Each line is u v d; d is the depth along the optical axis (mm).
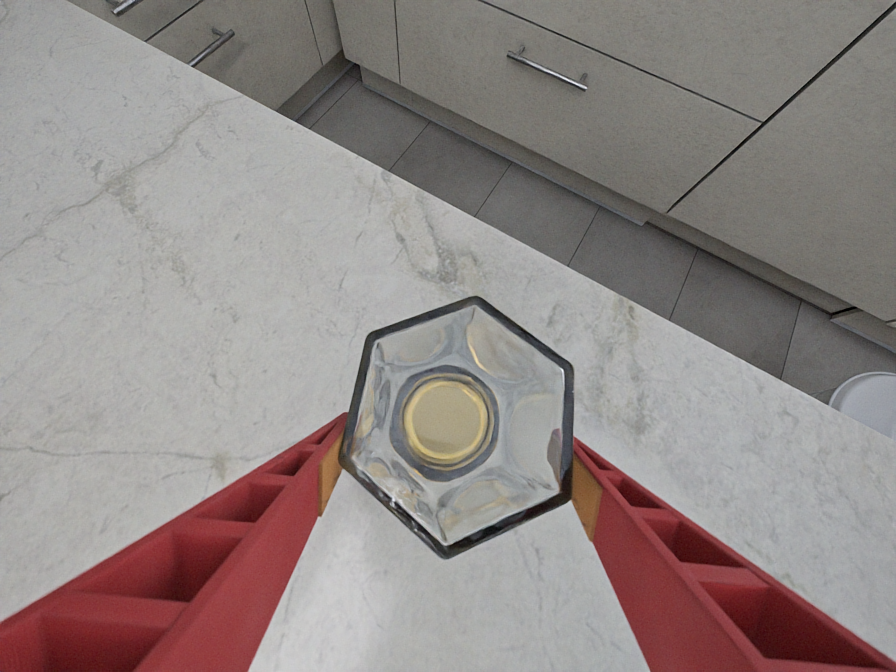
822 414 202
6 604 158
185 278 214
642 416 197
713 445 194
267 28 861
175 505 174
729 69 624
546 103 859
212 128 253
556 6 685
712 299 1009
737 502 185
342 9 952
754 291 1023
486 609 165
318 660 156
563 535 176
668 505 77
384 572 168
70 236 220
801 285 985
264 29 856
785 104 632
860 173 647
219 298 211
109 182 235
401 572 168
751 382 206
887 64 525
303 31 952
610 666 160
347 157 250
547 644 161
